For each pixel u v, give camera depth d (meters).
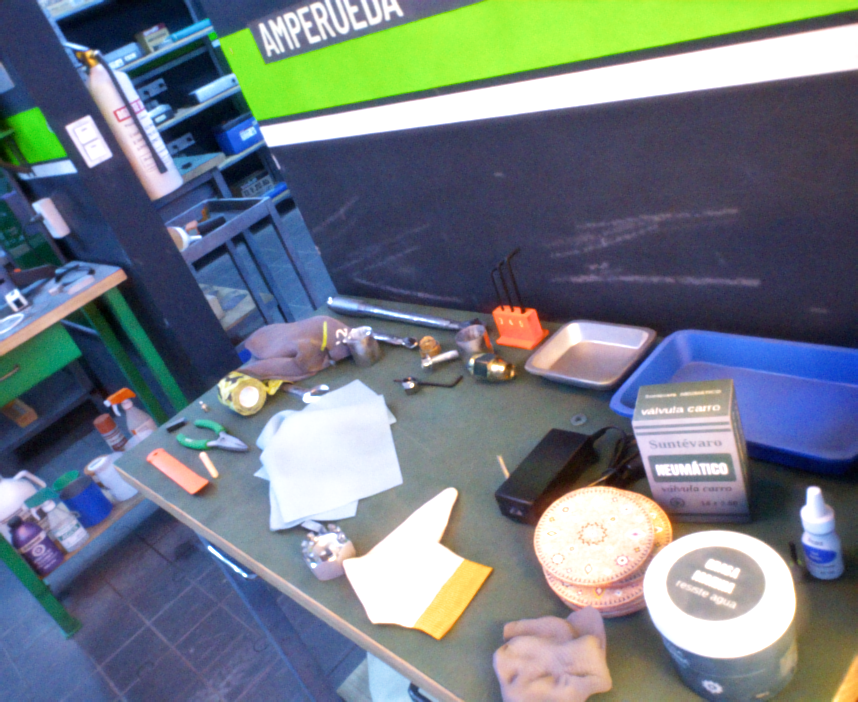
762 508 0.647
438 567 0.720
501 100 0.880
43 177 2.272
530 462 0.758
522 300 1.064
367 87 1.028
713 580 0.516
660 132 0.762
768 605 0.486
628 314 0.939
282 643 1.354
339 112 1.102
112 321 2.702
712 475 0.623
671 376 0.835
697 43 0.684
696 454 0.617
